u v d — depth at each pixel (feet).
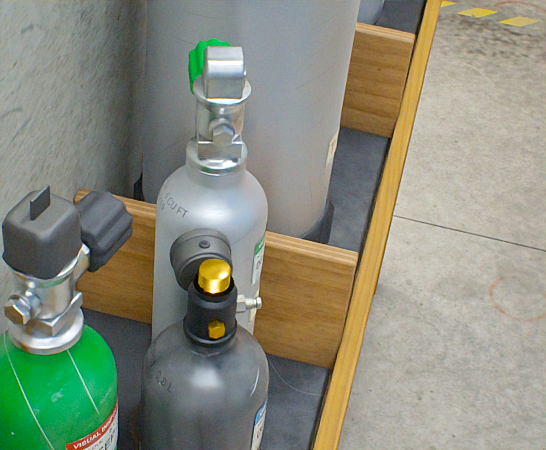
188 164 2.437
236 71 2.266
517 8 9.204
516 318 6.399
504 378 6.034
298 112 3.007
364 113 4.123
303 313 3.135
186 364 2.365
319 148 3.175
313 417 3.104
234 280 2.555
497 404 5.887
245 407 2.387
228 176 2.418
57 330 1.953
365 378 5.931
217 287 2.254
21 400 1.996
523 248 6.879
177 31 2.883
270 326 3.201
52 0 2.555
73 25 2.741
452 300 6.459
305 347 3.223
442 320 6.325
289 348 3.241
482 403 5.882
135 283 3.221
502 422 5.796
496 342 6.236
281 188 3.172
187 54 2.902
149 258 3.141
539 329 6.350
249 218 2.475
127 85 3.363
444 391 5.918
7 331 2.103
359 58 3.977
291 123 3.021
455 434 5.703
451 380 5.983
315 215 3.391
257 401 2.416
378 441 5.618
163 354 2.400
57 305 1.922
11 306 1.870
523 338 6.282
